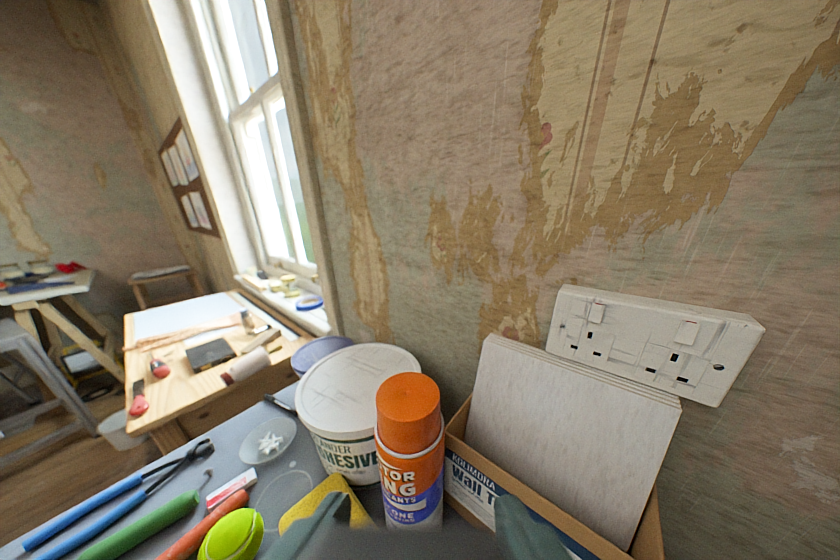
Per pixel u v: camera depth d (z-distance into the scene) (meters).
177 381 0.626
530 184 0.284
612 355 0.254
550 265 0.297
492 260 0.345
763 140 0.177
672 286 0.233
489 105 0.286
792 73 0.162
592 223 0.258
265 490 0.380
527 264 0.315
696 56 0.184
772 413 0.216
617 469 0.249
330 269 0.647
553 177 0.267
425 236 0.411
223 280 1.768
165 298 2.068
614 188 0.238
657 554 0.199
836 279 0.175
